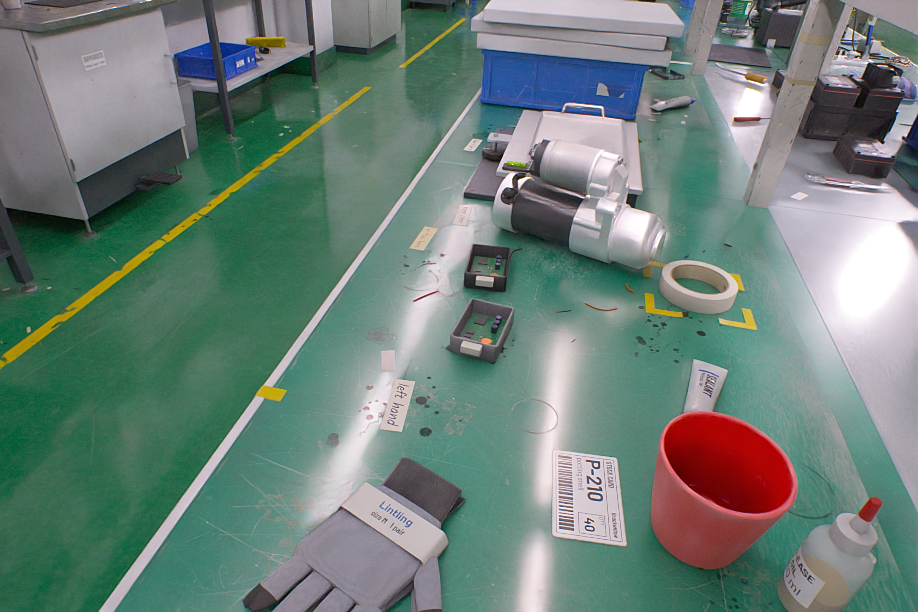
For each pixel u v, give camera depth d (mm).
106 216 2634
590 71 1484
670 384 696
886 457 619
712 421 524
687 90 1803
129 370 1829
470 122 1450
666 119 1550
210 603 460
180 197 2826
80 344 1918
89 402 1711
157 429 1641
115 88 2404
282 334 2011
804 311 837
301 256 2436
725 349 756
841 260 968
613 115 1523
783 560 515
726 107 1675
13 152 2278
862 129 1443
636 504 555
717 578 498
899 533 543
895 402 691
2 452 1551
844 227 1071
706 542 470
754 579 499
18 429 1616
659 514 503
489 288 836
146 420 1666
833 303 860
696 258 947
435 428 621
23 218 2582
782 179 1247
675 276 886
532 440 614
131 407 1703
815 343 776
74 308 2073
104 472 1515
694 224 1048
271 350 1940
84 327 1990
